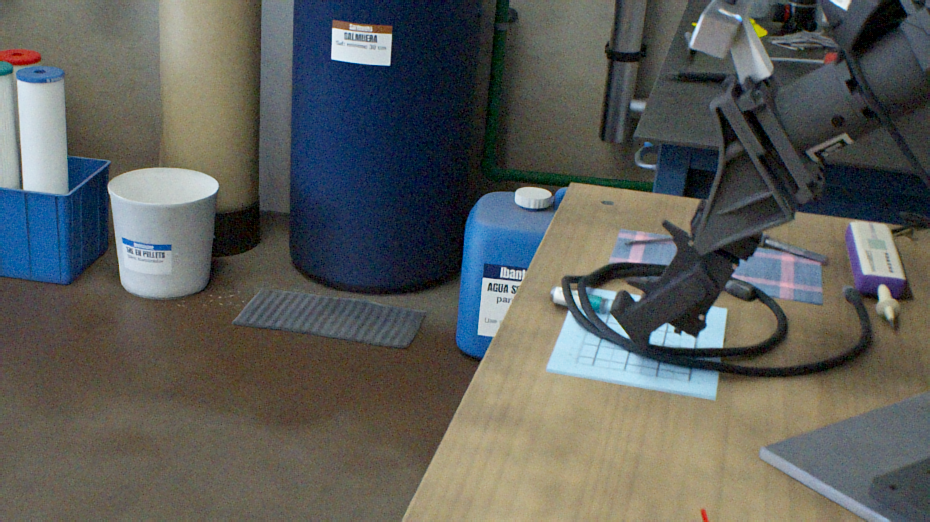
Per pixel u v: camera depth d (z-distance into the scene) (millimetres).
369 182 3257
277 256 3607
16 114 3398
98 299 3318
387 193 3267
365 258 3340
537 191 3023
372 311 3290
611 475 956
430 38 3126
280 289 3409
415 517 899
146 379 2944
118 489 2538
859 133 951
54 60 3941
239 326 3204
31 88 3210
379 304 3327
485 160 3501
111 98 3930
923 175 931
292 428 2769
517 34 3491
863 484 937
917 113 1769
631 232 1390
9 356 3023
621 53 3316
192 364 3016
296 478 2594
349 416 2823
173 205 3202
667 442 1001
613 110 3380
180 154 3496
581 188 1516
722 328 1180
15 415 2781
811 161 976
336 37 3143
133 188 3413
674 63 1973
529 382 1082
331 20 3137
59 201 3287
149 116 3914
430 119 3214
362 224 3305
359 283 3371
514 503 919
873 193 1648
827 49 2086
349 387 2940
